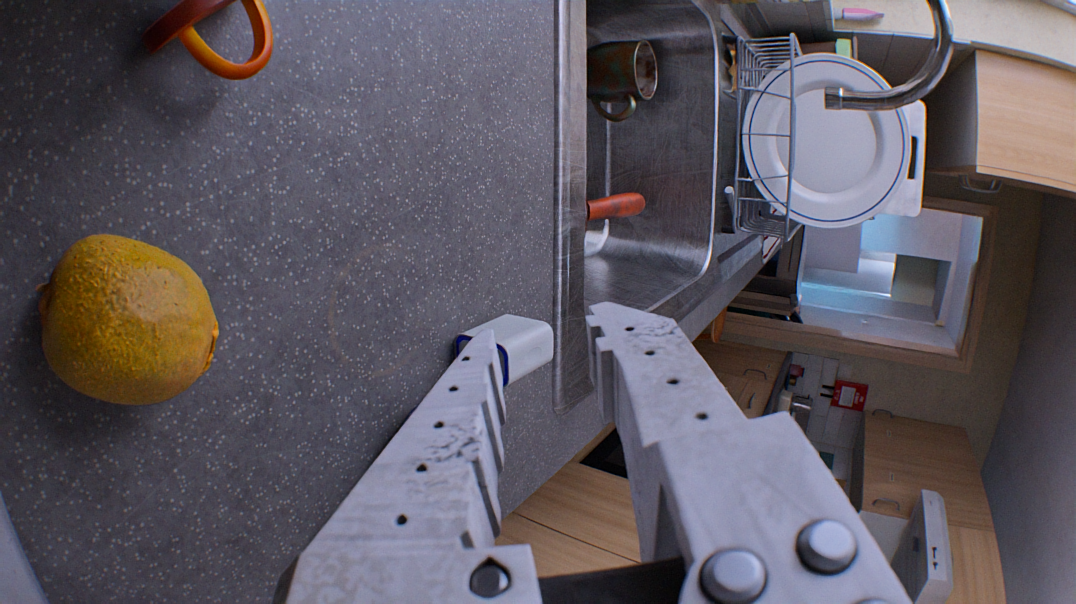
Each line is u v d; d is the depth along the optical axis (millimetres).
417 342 256
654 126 721
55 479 112
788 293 3040
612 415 101
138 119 128
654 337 95
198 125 146
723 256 810
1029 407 1810
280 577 52
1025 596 1160
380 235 226
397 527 60
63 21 95
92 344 97
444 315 270
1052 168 775
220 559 168
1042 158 788
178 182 144
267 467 188
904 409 2625
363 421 231
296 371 197
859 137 659
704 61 659
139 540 138
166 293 115
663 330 97
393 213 230
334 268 207
